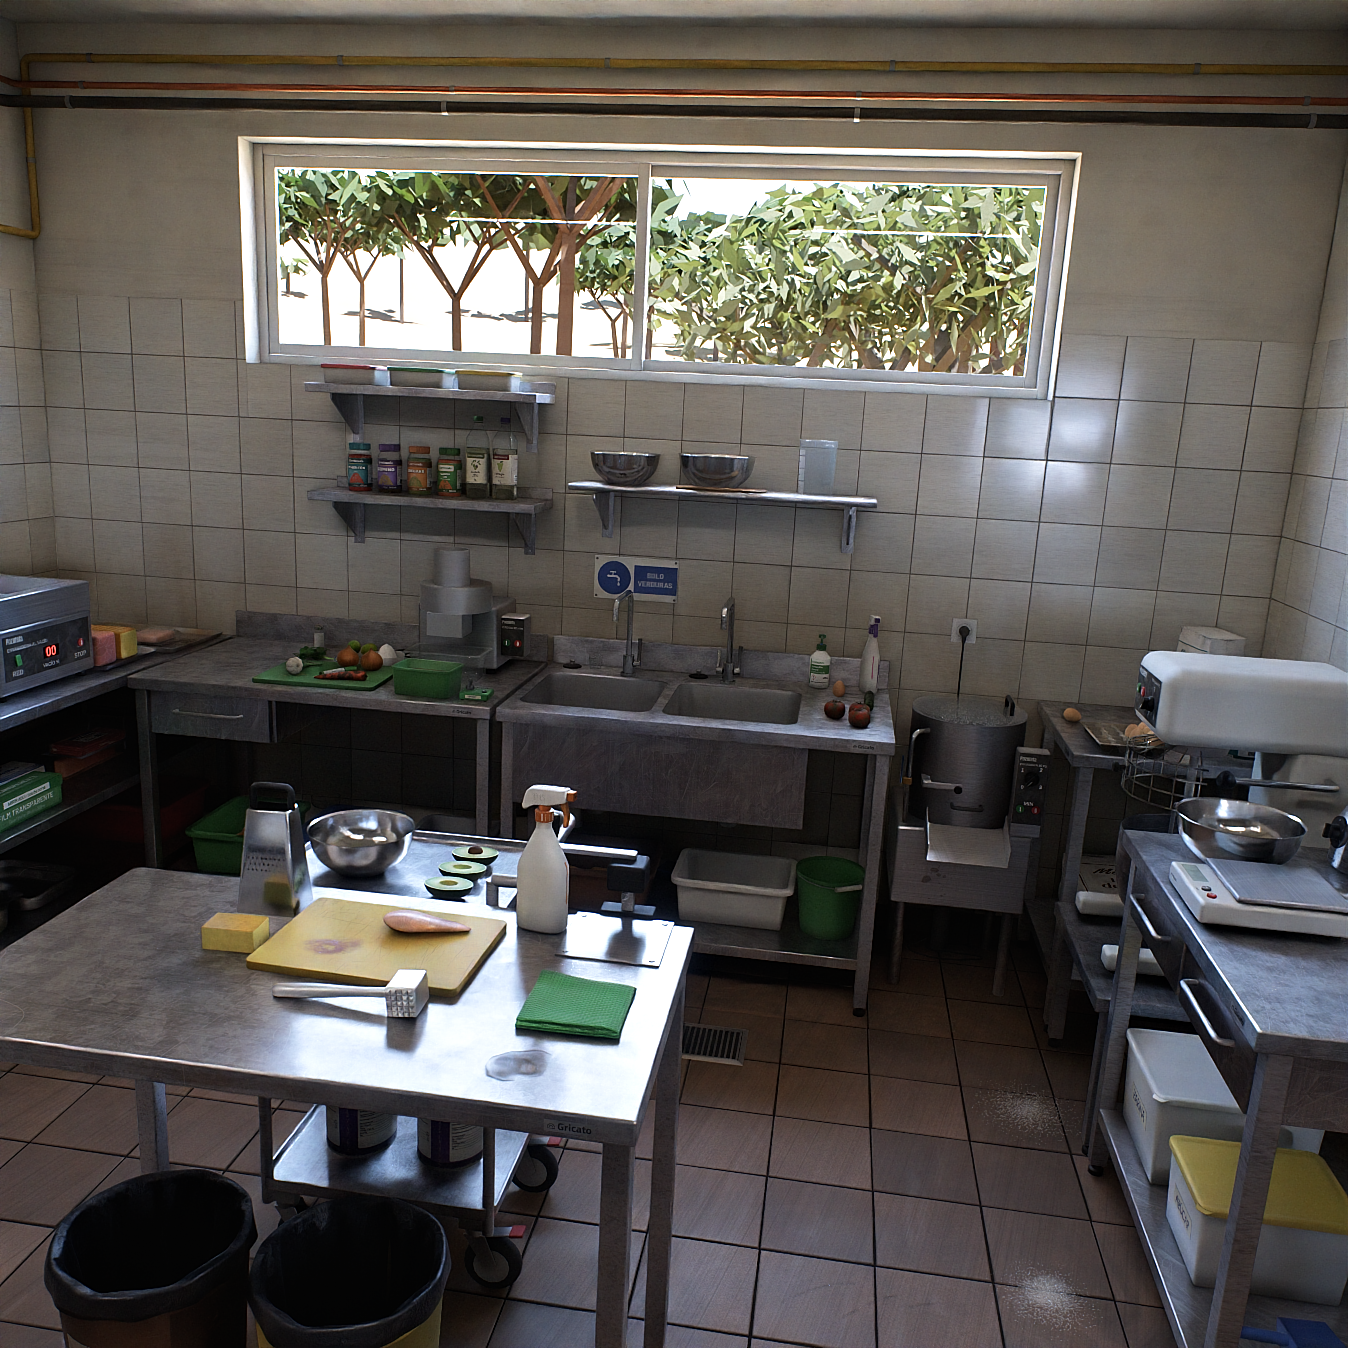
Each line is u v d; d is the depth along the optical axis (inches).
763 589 158.53
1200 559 149.28
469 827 163.34
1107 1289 98.30
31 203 159.52
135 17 151.54
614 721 136.08
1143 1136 102.93
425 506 152.72
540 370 160.28
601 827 169.92
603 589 161.33
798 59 143.28
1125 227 142.07
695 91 141.72
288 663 145.77
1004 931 145.79
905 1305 95.45
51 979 70.65
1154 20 133.94
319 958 73.71
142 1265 81.50
